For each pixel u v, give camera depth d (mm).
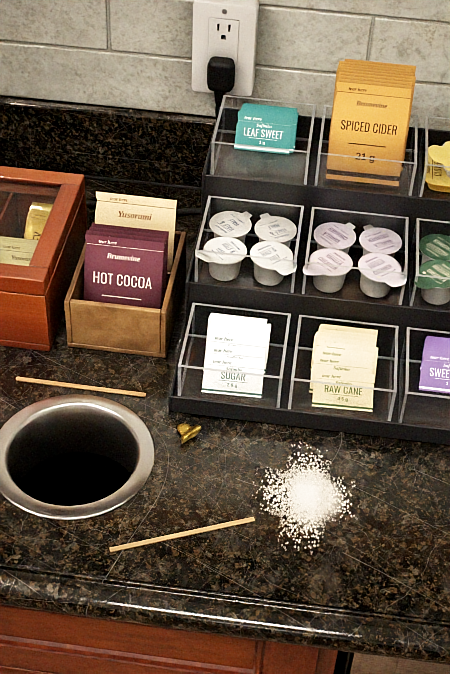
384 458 1144
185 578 1031
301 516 1087
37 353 1236
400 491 1114
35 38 1362
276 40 1323
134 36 1343
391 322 1199
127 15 1326
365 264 1193
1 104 1417
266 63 1345
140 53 1360
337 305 1193
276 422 1168
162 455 1137
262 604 1020
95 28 1343
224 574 1036
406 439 1161
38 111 1417
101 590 1026
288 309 1206
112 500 1090
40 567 1034
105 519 1076
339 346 1199
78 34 1351
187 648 1113
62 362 1227
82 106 1414
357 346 1198
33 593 1025
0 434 1146
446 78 1328
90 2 1320
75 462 1505
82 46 1361
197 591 1022
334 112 1229
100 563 1040
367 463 1139
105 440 1206
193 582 1029
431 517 1092
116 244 1214
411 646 1000
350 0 1277
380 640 1003
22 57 1383
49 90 1410
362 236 1230
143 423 1165
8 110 1422
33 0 1328
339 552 1058
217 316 1211
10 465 1147
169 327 1238
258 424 1172
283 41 1323
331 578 1037
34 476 1517
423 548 1065
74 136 1436
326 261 1197
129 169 1459
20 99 1421
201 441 1152
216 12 1277
